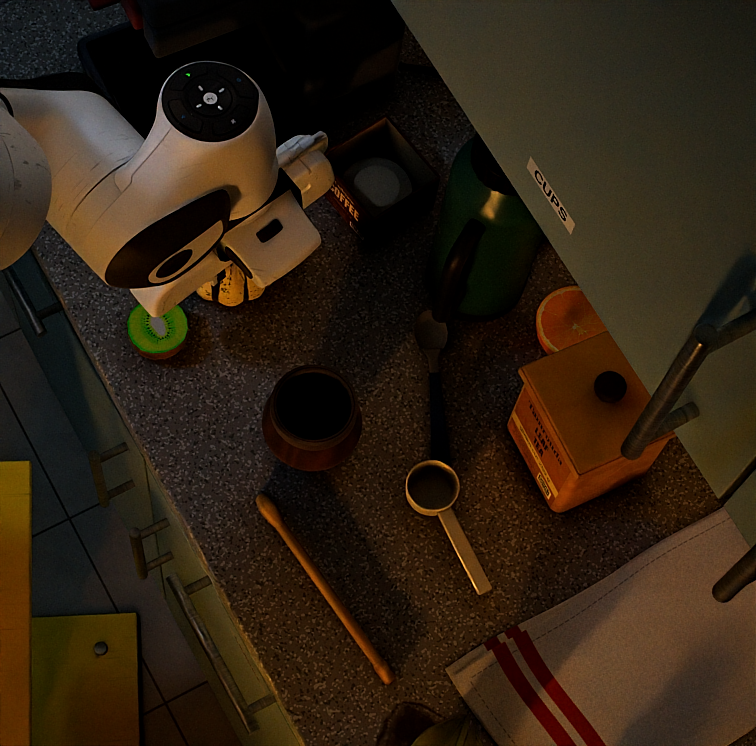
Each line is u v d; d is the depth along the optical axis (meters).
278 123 1.631
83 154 1.243
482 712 1.456
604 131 0.900
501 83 0.995
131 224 1.230
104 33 1.653
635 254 0.935
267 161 1.281
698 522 1.536
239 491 1.520
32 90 1.234
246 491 1.521
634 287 0.955
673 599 1.508
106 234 1.235
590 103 0.900
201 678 2.353
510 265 1.488
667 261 0.902
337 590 1.492
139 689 2.340
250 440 1.539
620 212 0.928
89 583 2.392
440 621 1.488
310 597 1.488
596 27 0.855
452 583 1.502
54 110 1.246
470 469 1.544
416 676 1.468
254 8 1.425
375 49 1.584
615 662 1.482
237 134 1.221
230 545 1.500
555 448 1.447
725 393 0.911
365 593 1.493
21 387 2.497
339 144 1.594
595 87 0.887
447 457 1.540
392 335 1.589
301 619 1.480
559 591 1.506
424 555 1.510
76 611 2.376
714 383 0.917
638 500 1.544
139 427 1.536
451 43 1.037
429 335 1.588
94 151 1.244
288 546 1.496
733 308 0.858
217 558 1.495
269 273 1.349
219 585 1.486
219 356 1.568
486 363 1.585
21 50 1.678
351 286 1.605
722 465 0.956
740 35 0.736
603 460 1.412
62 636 2.348
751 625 1.504
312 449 1.452
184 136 1.215
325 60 1.559
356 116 1.676
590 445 1.416
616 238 0.948
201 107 1.221
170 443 1.533
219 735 2.324
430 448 1.549
